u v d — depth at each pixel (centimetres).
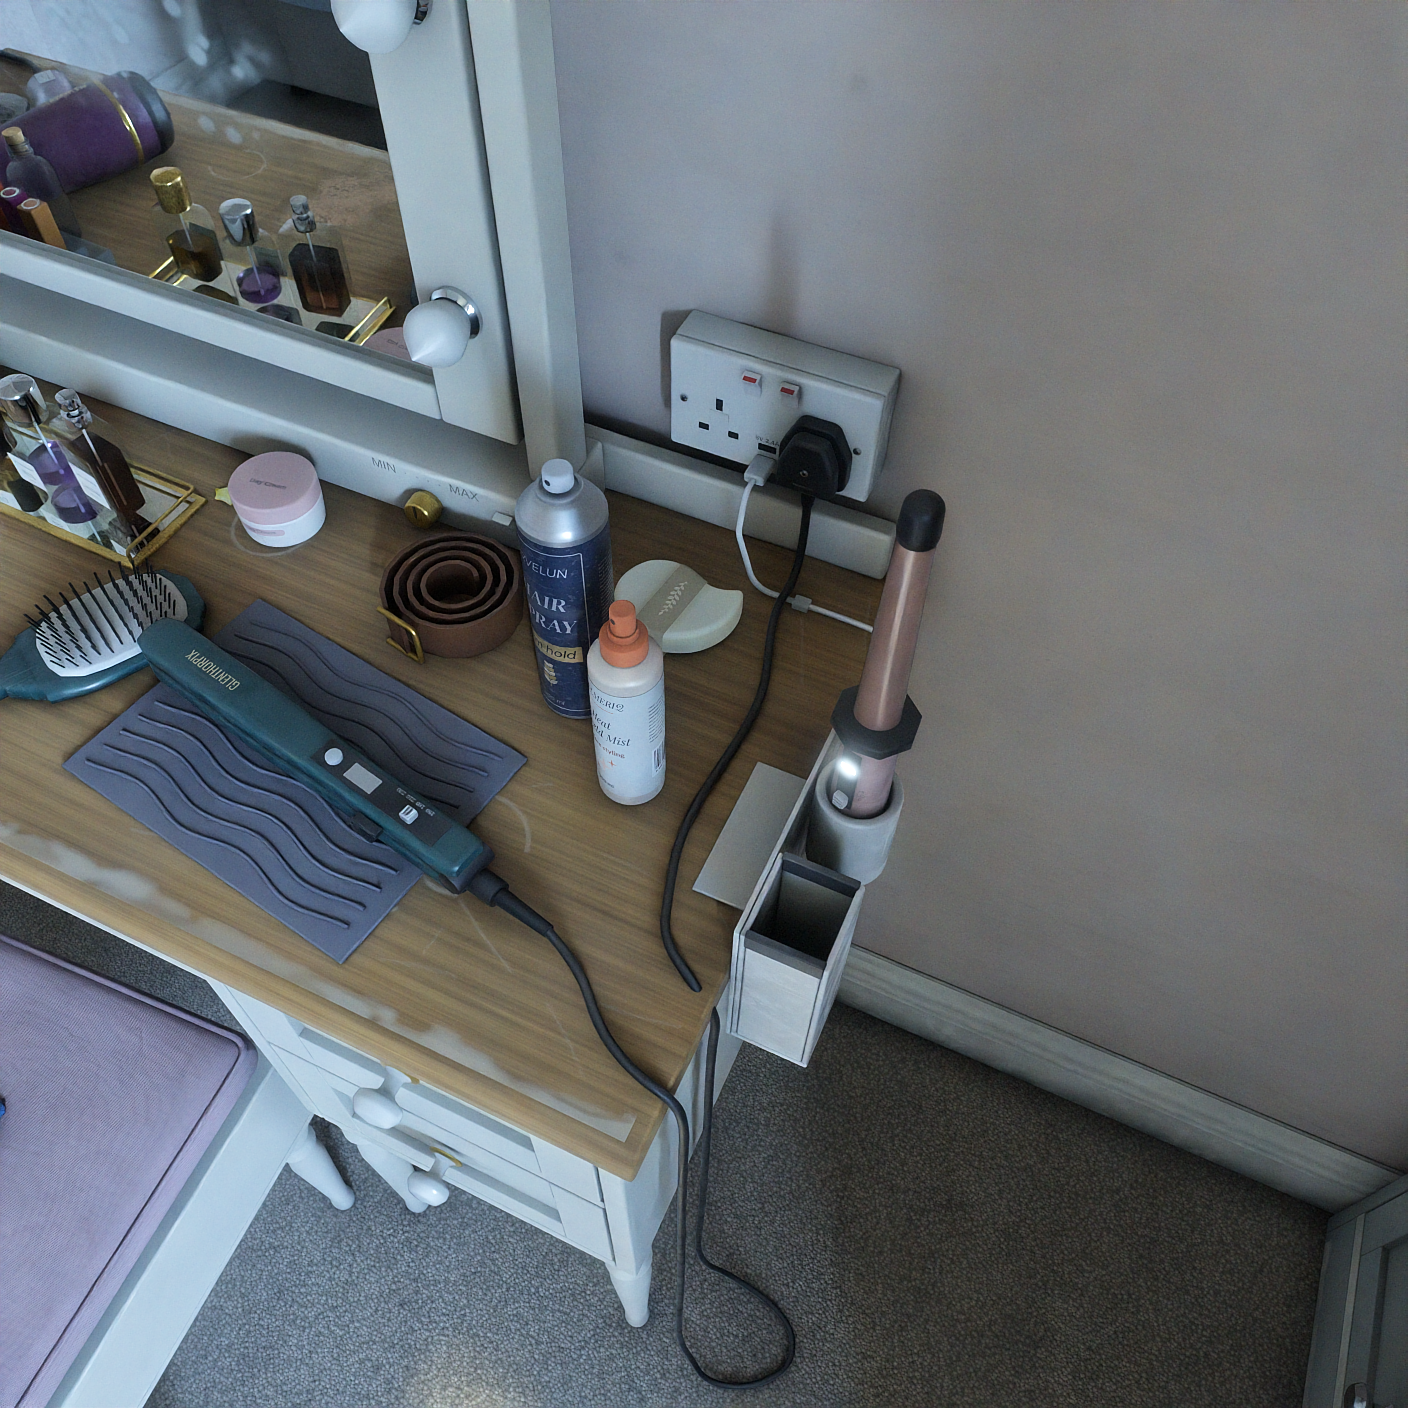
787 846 70.2
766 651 80.4
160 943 69.7
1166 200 61.5
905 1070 142.3
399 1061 65.9
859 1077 141.8
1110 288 66.2
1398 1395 106.2
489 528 86.5
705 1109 81.4
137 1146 91.0
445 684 80.1
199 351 92.4
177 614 81.1
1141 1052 128.0
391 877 71.1
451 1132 84.5
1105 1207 133.4
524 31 59.6
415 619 79.3
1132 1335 125.9
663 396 86.7
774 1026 72.1
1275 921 101.6
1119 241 64.1
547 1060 65.1
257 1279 128.2
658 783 73.8
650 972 68.1
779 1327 126.0
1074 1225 132.3
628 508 90.0
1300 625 77.7
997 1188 134.5
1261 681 82.6
